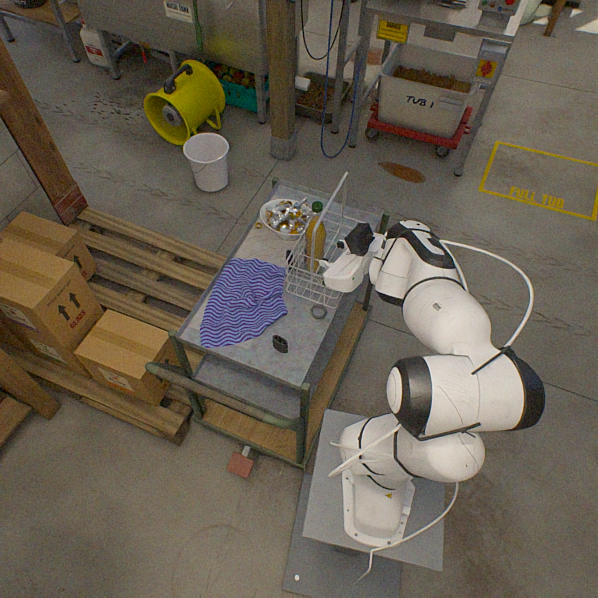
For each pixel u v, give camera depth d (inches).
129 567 80.51
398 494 46.51
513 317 105.95
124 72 155.52
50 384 97.09
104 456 90.11
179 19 125.58
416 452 30.65
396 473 37.00
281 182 77.32
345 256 48.51
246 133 140.03
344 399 95.75
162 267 106.35
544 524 83.81
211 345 61.98
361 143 137.45
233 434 81.06
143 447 90.90
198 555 81.26
